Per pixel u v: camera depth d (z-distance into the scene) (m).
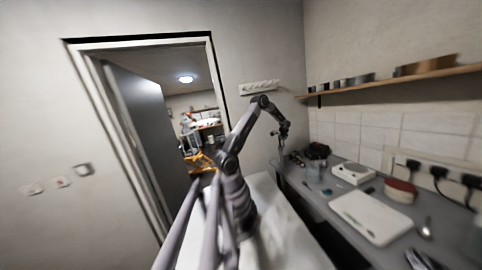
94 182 0.722
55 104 0.615
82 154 0.682
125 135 0.764
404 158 0.529
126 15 0.625
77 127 0.655
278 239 0.414
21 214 0.659
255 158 0.993
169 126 1.461
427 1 0.410
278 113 0.605
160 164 1.040
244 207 0.432
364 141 0.684
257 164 1.009
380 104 0.586
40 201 0.670
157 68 1.849
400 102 0.522
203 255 0.086
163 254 0.092
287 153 1.072
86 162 0.694
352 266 0.637
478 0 0.337
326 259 0.342
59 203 0.695
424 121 0.470
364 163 0.711
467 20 0.357
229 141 0.450
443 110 0.428
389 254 0.342
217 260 0.085
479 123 0.372
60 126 0.635
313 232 0.825
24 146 0.613
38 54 0.568
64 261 0.757
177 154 1.495
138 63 1.587
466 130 0.394
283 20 0.846
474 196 0.410
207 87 4.042
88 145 0.682
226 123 0.873
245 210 0.433
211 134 4.749
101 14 0.600
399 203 0.470
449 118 0.418
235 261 0.252
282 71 0.915
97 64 0.697
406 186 0.469
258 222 0.485
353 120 0.714
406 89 0.497
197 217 0.568
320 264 0.335
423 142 0.484
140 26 0.648
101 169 0.720
